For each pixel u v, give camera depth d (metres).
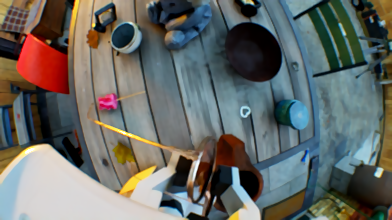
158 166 0.380
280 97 0.395
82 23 0.359
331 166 1.227
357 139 1.257
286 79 0.395
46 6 0.634
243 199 0.065
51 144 1.051
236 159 0.217
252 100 0.390
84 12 0.358
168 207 0.392
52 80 0.502
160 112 0.379
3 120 0.387
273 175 1.169
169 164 0.078
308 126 0.402
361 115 1.260
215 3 0.382
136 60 0.374
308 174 1.197
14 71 0.573
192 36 0.365
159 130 0.380
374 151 1.432
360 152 1.286
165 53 0.378
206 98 0.384
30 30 0.581
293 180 1.186
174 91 0.380
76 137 0.982
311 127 0.403
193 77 0.382
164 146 0.073
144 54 0.375
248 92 0.389
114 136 0.374
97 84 0.369
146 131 0.378
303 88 0.399
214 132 0.386
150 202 0.052
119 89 0.372
